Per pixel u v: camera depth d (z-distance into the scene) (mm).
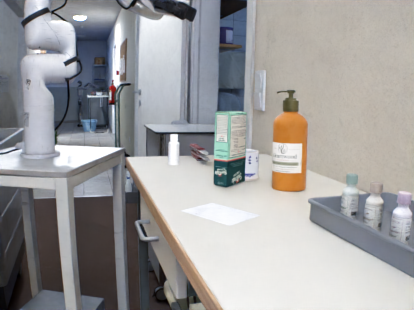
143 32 3181
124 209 1484
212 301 462
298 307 441
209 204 846
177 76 2619
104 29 10381
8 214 1795
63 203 1032
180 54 2557
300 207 840
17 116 6601
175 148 1256
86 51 12805
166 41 2755
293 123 935
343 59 1064
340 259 575
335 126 1121
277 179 972
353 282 501
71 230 1054
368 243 593
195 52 2539
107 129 10206
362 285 492
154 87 3011
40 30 1164
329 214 689
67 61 1209
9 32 6286
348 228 639
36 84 1168
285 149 948
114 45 9225
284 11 1368
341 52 1070
